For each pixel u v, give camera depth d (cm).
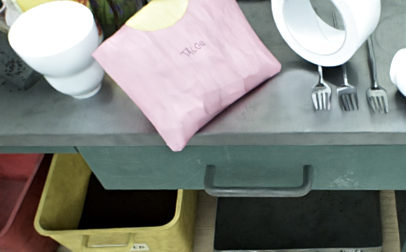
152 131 52.1
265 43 58.6
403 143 51.7
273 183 61.6
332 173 59.2
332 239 110.0
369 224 111.5
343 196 115.9
